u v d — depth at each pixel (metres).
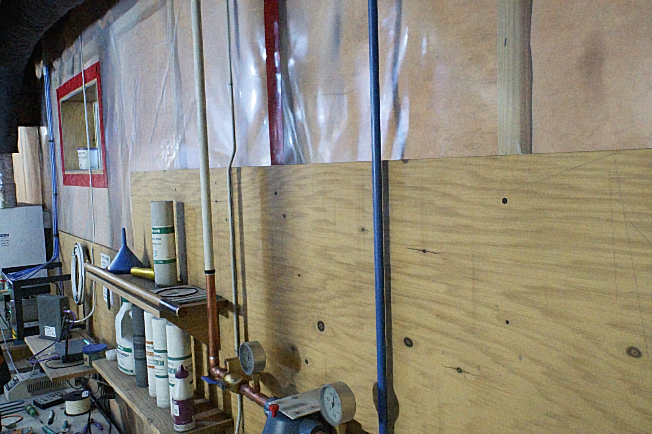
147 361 1.708
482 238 0.799
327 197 1.097
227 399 1.557
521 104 0.757
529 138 0.770
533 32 0.737
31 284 2.817
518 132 0.761
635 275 0.630
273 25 1.242
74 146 3.159
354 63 1.050
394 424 0.987
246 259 1.398
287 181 1.213
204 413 1.577
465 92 0.845
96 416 2.650
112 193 2.419
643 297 0.625
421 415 0.930
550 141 0.721
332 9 1.092
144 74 1.941
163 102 1.842
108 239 2.554
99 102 2.452
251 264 1.378
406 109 0.941
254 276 1.371
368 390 1.040
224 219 1.483
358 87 1.048
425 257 0.894
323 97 1.127
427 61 0.889
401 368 0.961
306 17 1.171
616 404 0.660
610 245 0.650
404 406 0.962
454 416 0.870
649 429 0.631
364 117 1.039
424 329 0.908
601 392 0.673
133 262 1.966
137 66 1.994
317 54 1.152
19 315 2.795
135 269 1.864
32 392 2.916
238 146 1.443
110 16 2.260
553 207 0.705
